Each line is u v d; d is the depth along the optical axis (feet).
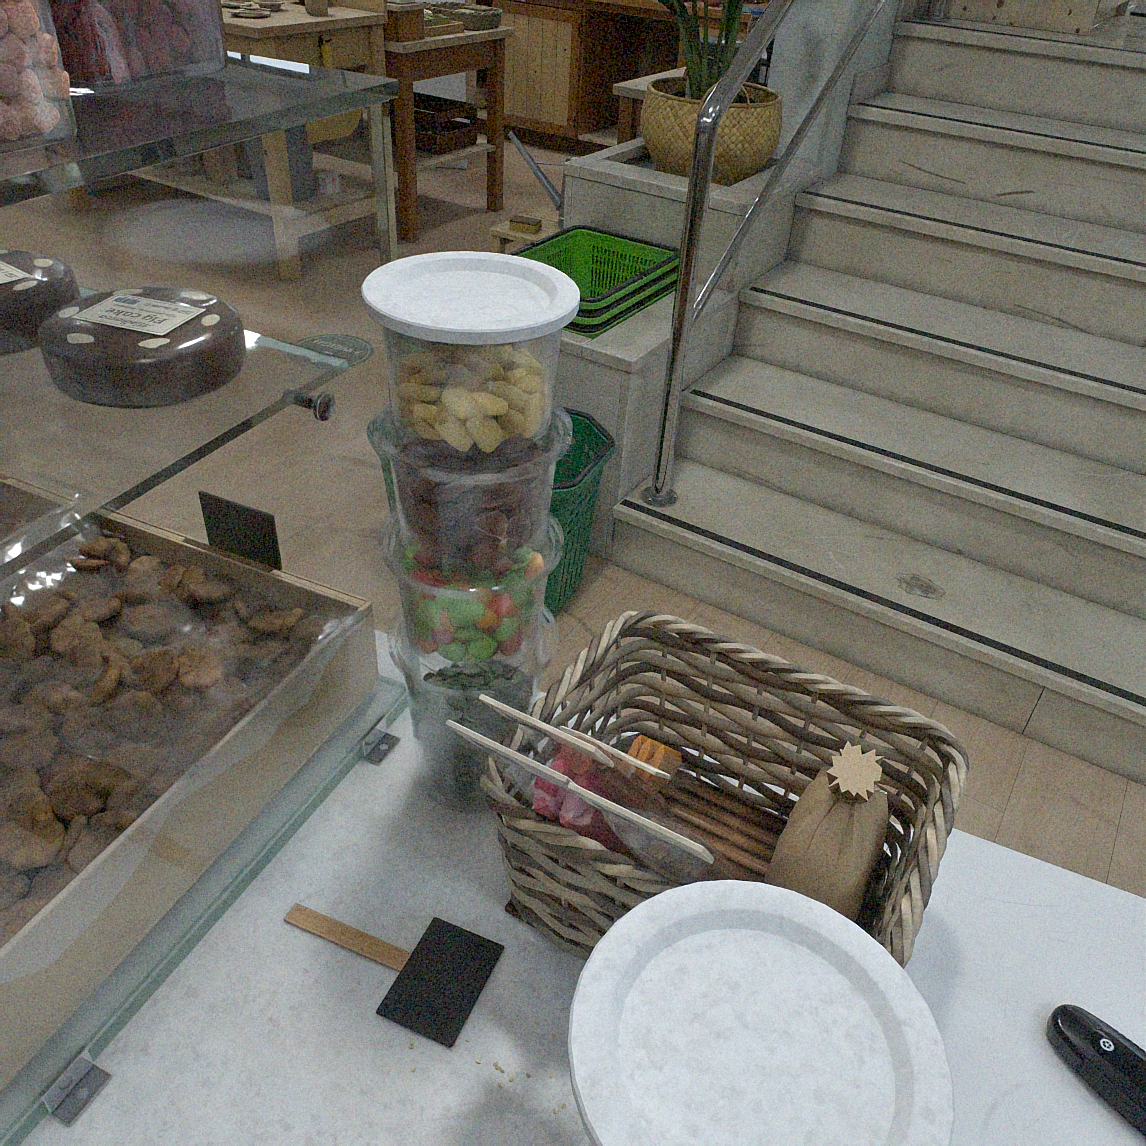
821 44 8.184
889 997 1.003
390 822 2.280
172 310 1.772
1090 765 6.309
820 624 6.958
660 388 7.367
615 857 1.712
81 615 2.383
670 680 6.725
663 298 7.752
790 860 1.905
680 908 1.073
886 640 6.717
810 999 1.018
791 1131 0.910
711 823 2.310
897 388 7.766
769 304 7.939
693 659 2.274
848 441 7.220
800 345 8.037
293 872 2.154
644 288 7.506
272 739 2.202
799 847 1.899
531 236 9.630
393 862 2.191
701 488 7.690
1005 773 6.207
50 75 1.220
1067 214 8.192
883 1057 0.972
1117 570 6.567
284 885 2.126
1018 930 2.145
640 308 7.562
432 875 2.169
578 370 7.056
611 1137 0.876
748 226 7.007
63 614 2.350
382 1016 1.897
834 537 7.235
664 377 7.356
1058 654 6.282
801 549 7.080
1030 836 5.805
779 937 1.075
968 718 6.597
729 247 6.951
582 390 7.126
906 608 6.576
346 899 2.107
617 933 1.044
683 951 1.054
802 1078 0.950
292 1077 1.798
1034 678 6.168
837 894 1.876
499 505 1.787
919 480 6.957
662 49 18.525
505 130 19.015
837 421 7.482
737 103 7.747
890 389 7.802
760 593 7.116
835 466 7.341
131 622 2.421
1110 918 2.185
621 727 2.408
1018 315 7.900
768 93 8.386
